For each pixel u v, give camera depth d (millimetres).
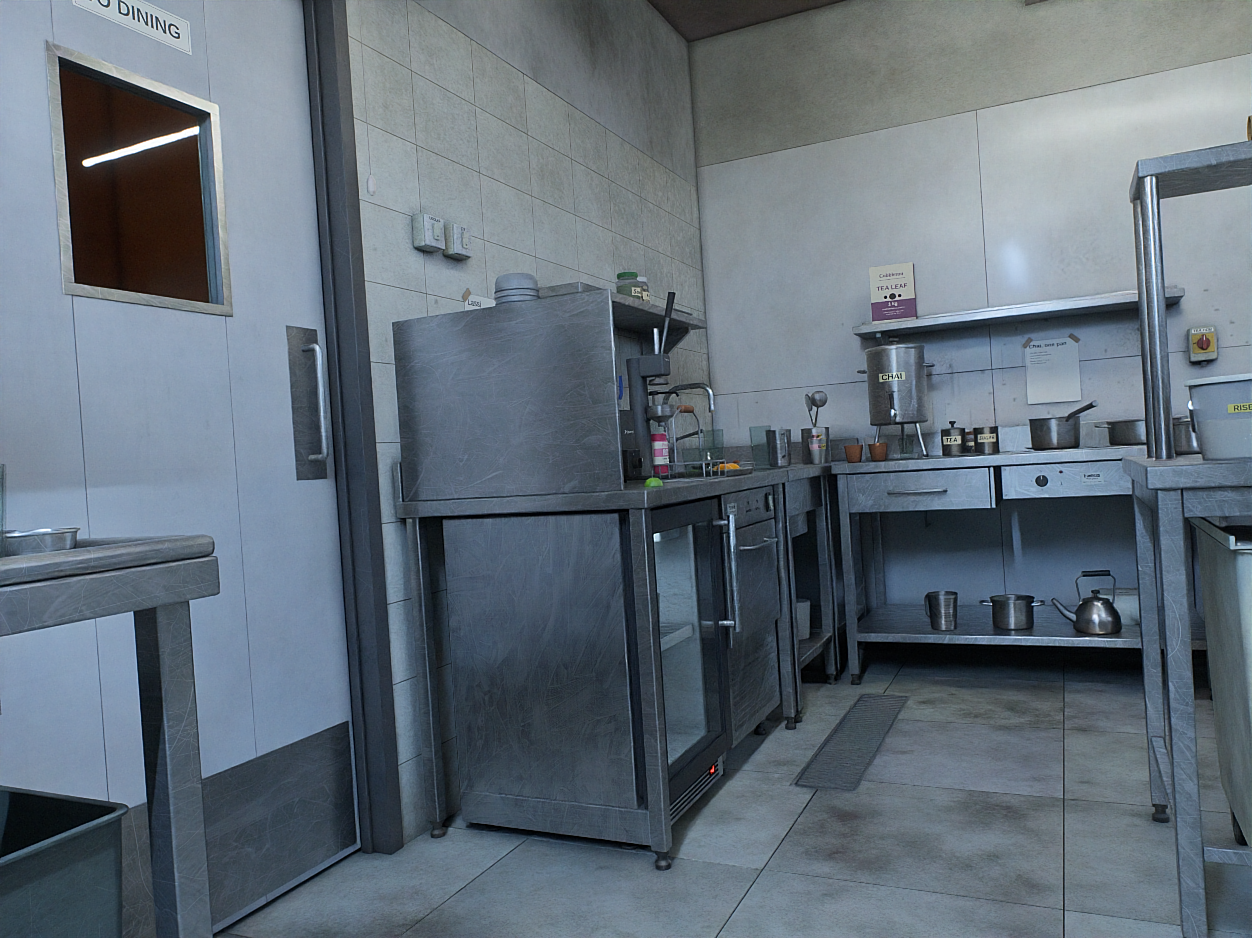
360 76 2313
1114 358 3755
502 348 2184
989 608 3886
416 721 2375
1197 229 3616
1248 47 3523
